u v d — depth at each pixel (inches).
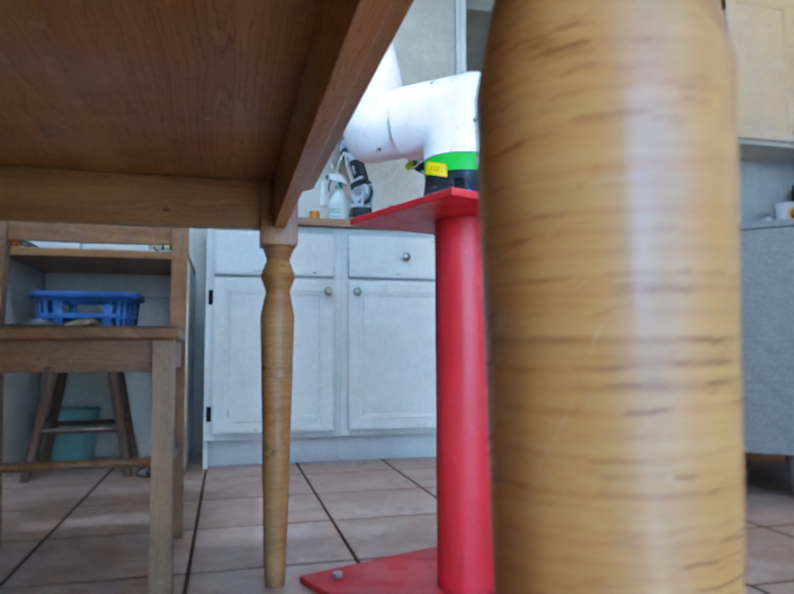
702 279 5.37
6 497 75.63
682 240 5.34
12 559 53.07
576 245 5.42
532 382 5.61
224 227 47.60
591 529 5.26
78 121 35.91
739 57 124.63
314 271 97.42
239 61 28.53
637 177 5.33
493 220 6.11
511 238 5.87
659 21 5.43
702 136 5.44
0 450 55.99
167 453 43.08
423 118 46.71
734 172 5.73
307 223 97.11
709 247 5.40
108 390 105.27
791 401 72.58
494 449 6.15
